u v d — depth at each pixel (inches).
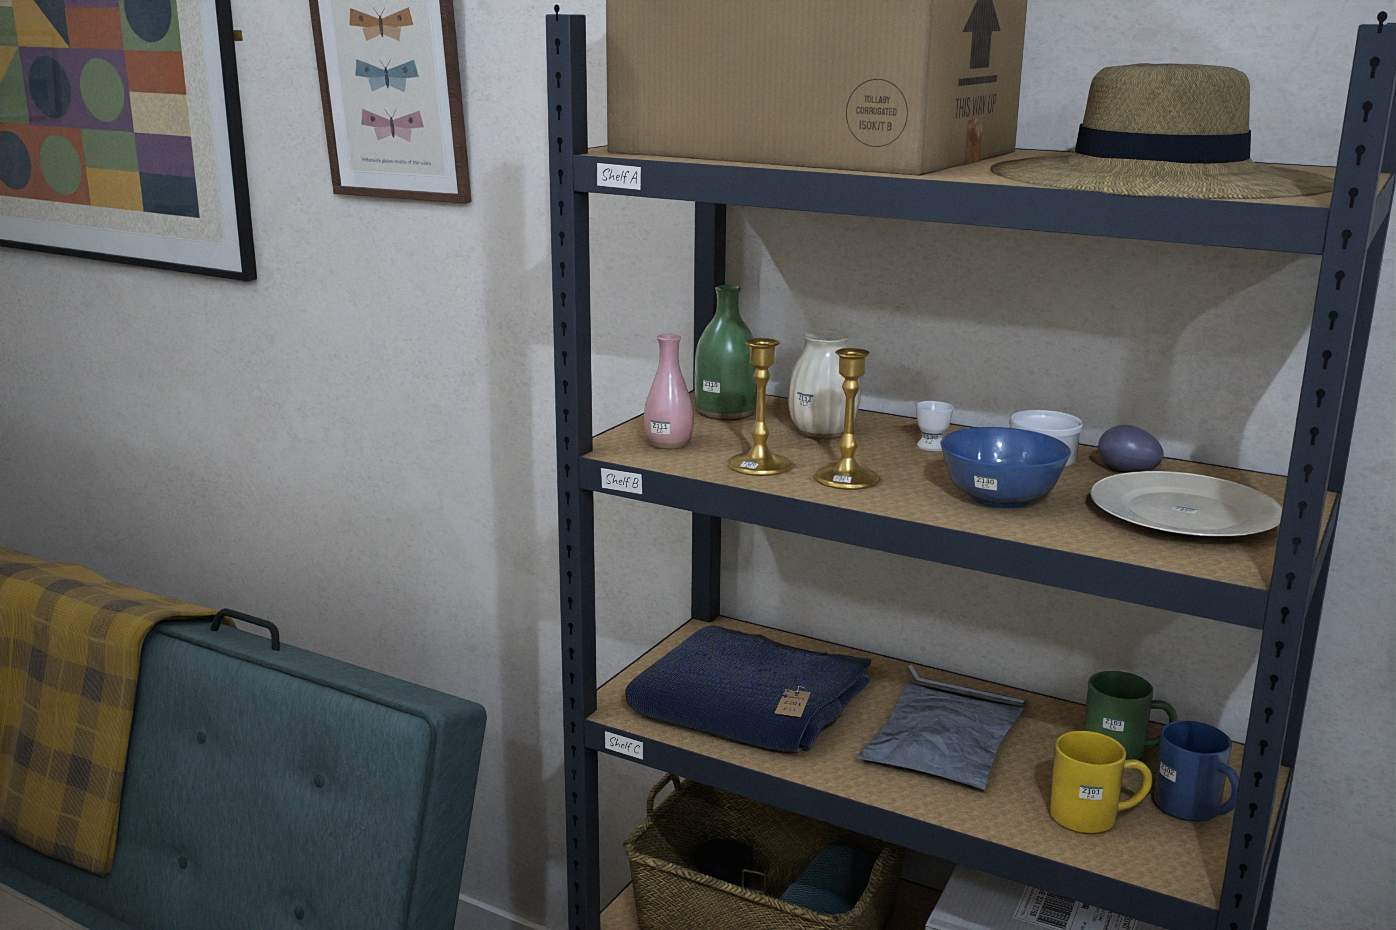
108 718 84.76
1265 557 56.45
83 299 109.82
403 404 95.58
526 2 81.50
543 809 99.89
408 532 98.85
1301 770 71.12
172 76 97.11
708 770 69.62
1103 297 69.40
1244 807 55.94
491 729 100.26
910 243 73.73
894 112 56.70
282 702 78.70
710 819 86.30
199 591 112.88
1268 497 61.42
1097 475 66.26
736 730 69.95
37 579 89.63
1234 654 71.17
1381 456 64.98
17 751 88.99
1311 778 70.97
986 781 66.65
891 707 74.56
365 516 100.61
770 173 58.63
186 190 99.63
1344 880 71.61
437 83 85.41
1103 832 63.37
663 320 82.94
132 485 113.39
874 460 68.15
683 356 82.95
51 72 103.35
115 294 107.68
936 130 57.47
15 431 119.49
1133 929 69.51
